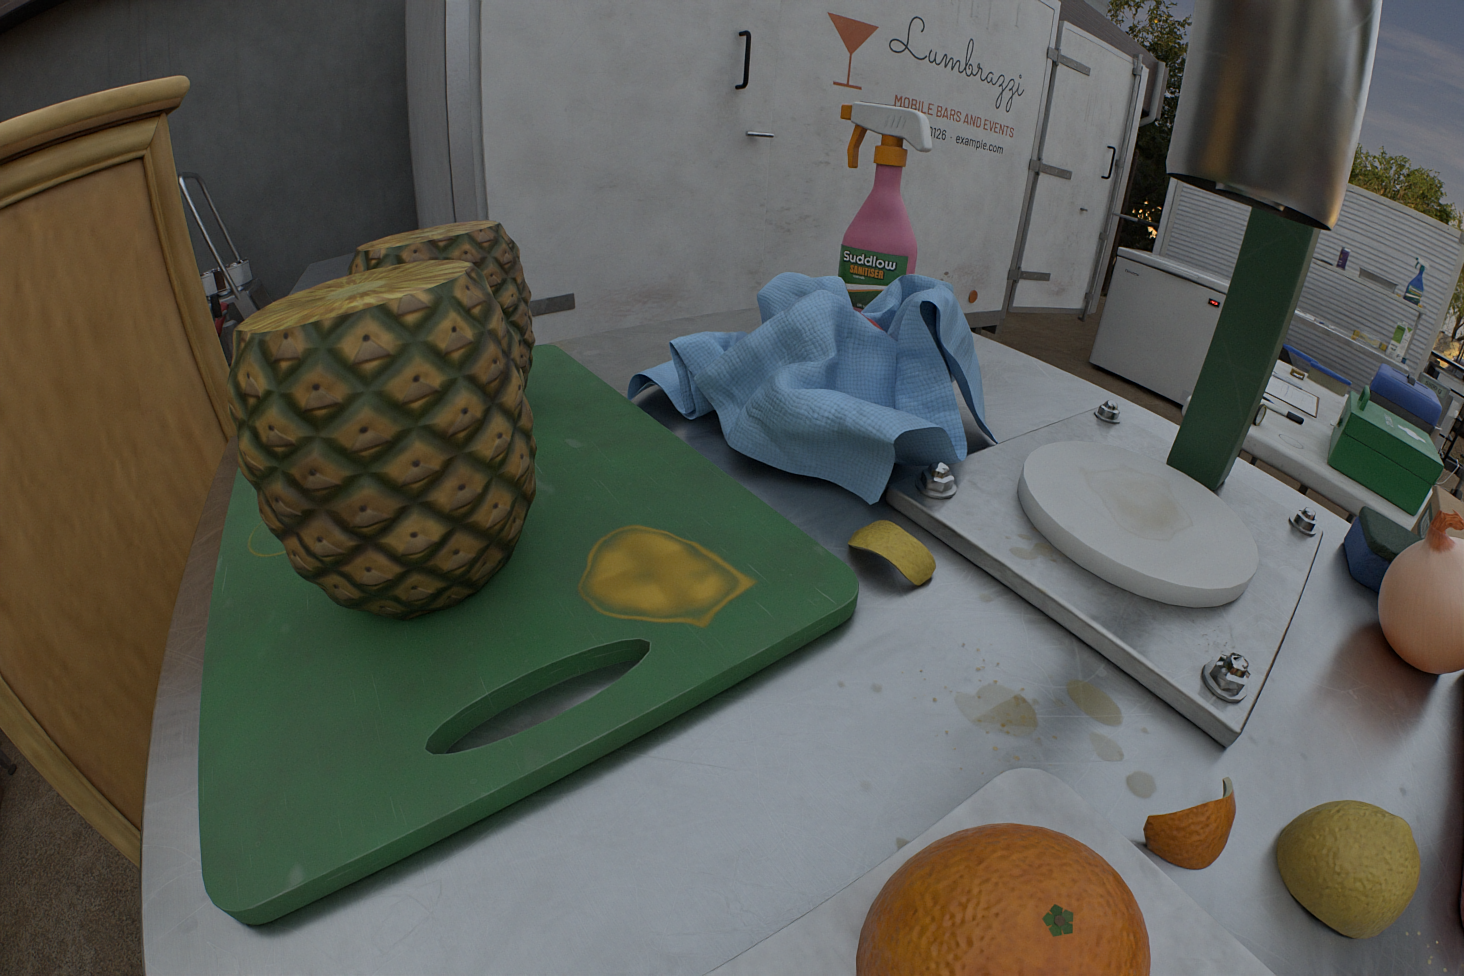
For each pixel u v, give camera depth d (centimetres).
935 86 164.2
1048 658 22.2
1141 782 17.6
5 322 13.9
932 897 11.2
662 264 144.3
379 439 13.7
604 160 118.4
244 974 9.0
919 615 23.7
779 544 24.9
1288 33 11.8
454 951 11.6
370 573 15.6
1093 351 356.9
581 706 17.4
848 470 29.9
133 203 21.7
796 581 23.1
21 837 50.4
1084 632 22.8
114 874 59.8
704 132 129.1
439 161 113.6
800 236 169.4
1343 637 24.4
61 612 22.2
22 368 16.3
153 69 87.0
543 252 122.4
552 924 12.8
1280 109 13.6
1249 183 15.9
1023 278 251.8
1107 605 23.3
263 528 22.4
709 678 18.9
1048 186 226.7
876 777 17.6
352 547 14.9
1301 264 23.7
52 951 38.5
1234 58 13.9
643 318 149.8
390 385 13.5
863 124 48.9
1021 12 163.0
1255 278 26.2
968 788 17.4
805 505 29.5
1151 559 24.2
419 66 121.0
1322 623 25.2
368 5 135.3
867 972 11.2
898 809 16.7
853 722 19.2
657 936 13.0
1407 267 228.2
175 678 15.7
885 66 149.2
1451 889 12.4
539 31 90.4
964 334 33.6
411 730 15.6
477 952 11.7
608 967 12.1
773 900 14.2
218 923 9.7
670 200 135.1
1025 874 10.9
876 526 26.2
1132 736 19.2
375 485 14.3
